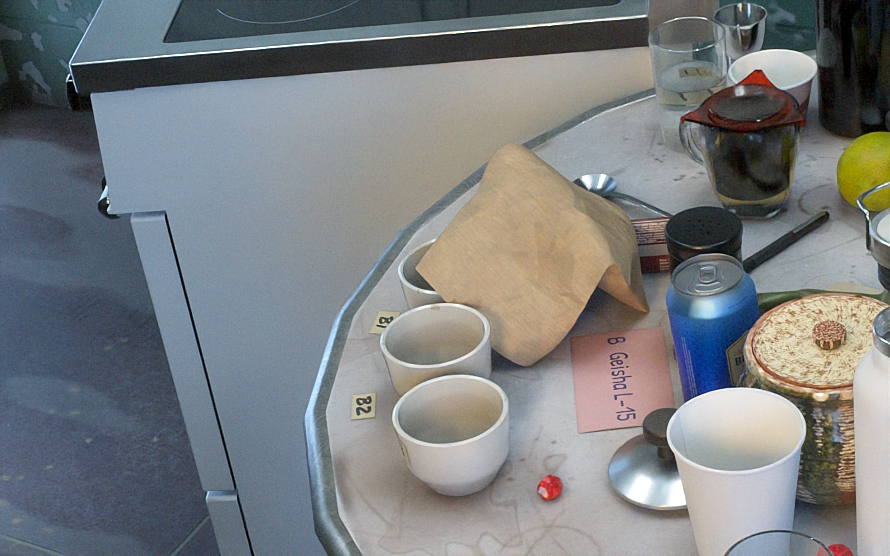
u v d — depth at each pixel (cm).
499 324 152.9
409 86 207.7
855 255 161.1
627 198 170.7
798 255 162.2
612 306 159.7
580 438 145.8
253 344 229.3
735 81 174.8
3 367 327.0
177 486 293.4
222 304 226.3
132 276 345.8
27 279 349.9
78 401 315.7
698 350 140.1
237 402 234.6
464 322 152.1
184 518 286.8
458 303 153.2
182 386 234.1
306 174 215.1
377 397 153.6
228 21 213.7
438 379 144.0
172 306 227.4
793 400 129.6
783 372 130.1
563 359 154.5
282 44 206.3
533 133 209.6
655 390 149.3
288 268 222.6
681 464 124.7
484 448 138.2
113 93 211.3
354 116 210.4
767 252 161.9
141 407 311.9
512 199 155.7
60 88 402.6
